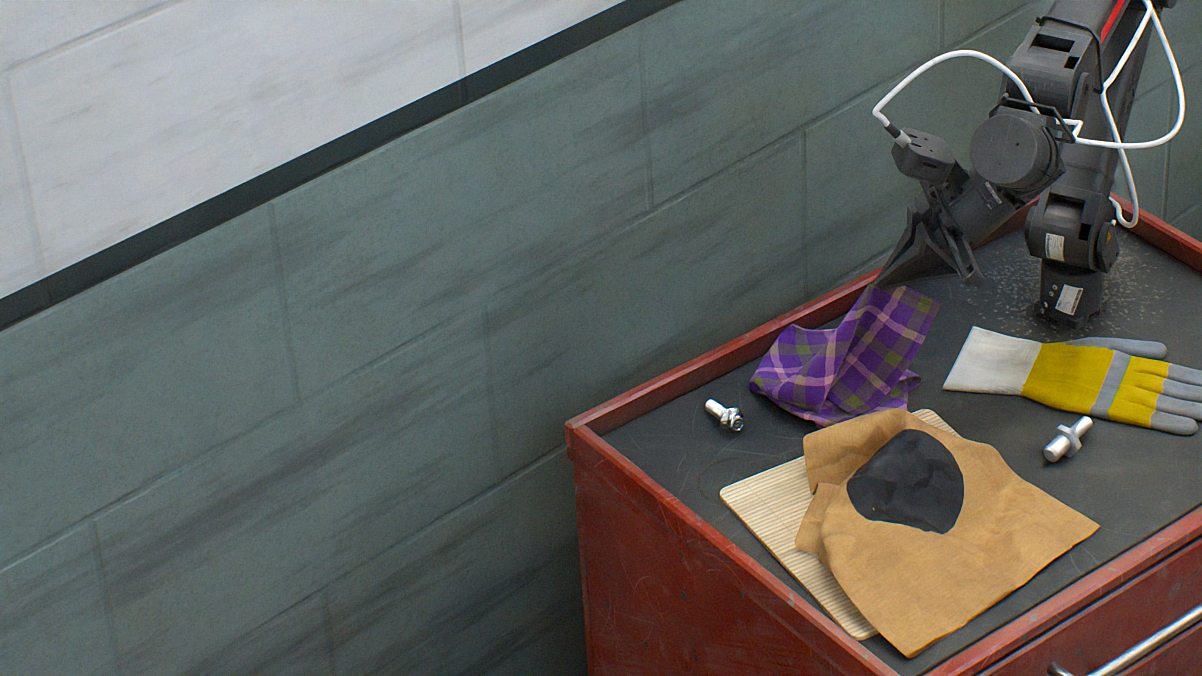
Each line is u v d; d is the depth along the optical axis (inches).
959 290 106.24
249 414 96.31
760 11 109.11
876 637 89.05
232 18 89.21
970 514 93.38
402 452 102.95
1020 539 92.29
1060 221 101.24
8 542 90.28
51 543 91.68
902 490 93.08
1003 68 93.57
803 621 88.87
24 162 85.15
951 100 121.21
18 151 84.83
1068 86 94.10
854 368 99.37
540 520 110.55
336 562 102.46
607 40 103.03
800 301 118.31
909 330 98.10
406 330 100.68
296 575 101.10
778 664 91.62
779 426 98.92
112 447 92.14
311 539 100.99
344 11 92.71
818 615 88.57
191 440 94.70
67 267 87.92
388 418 101.69
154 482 94.14
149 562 95.34
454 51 97.27
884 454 93.24
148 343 91.63
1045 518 93.36
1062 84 94.18
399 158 97.18
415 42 95.69
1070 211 101.39
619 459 95.82
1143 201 136.84
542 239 104.42
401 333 100.54
